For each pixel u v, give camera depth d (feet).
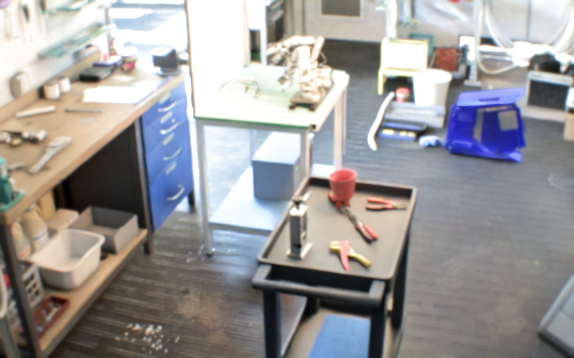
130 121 11.432
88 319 11.330
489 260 12.664
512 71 22.500
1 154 10.120
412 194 9.179
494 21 23.486
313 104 11.885
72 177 13.051
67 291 11.090
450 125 18.407
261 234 12.475
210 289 12.099
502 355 10.294
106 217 12.813
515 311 11.259
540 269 12.320
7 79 11.363
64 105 11.892
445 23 24.049
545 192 14.959
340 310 10.535
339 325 10.210
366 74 22.215
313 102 11.865
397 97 19.746
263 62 19.981
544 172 15.837
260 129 11.583
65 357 10.451
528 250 12.907
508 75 22.120
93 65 13.291
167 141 13.139
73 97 12.240
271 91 12.742
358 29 25.082
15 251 8.989
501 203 14.573
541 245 13.043
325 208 9.199
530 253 12.811
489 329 10.881
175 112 13.330
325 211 9.129
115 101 11.931
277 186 13.207
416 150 17.027
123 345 10.745
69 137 10.614
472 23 23.757
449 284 12.045
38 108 11.815
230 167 16.376
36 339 9.623
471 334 10.796
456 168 16.108
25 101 11.851
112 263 11.833
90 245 11.801
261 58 22.097
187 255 13.073
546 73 20.105
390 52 20.547
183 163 13.973
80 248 11.893
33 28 11.733
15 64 11.391
